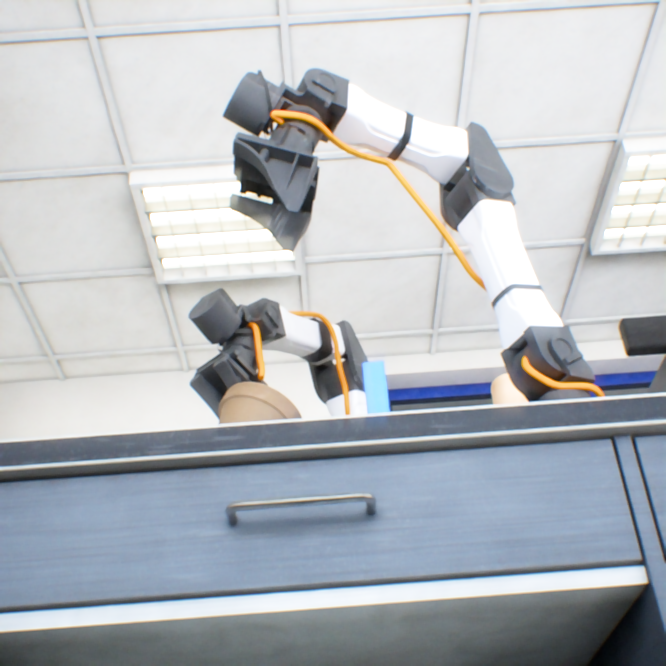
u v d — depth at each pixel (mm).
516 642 1059
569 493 962
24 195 3523
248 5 2905
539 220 3854
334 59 3100
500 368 4600
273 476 979
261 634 969
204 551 935
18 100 3148
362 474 978
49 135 3286
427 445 988
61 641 942
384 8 2949
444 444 989
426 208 1261
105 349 4406
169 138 3338
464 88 3227
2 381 4570
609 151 3549
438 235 3888
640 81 3256
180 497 967
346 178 3570
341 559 928
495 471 977
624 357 4599
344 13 2944
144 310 4174
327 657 1056
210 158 3433
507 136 3447
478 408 995
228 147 3394
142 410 4485
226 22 2937
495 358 4609
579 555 926
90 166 3423
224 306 1361
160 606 915
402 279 4120
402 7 2951
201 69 3096
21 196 3526
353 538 940
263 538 941
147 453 973
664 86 3299
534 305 1172
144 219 3557
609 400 997
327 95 1196
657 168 3608
